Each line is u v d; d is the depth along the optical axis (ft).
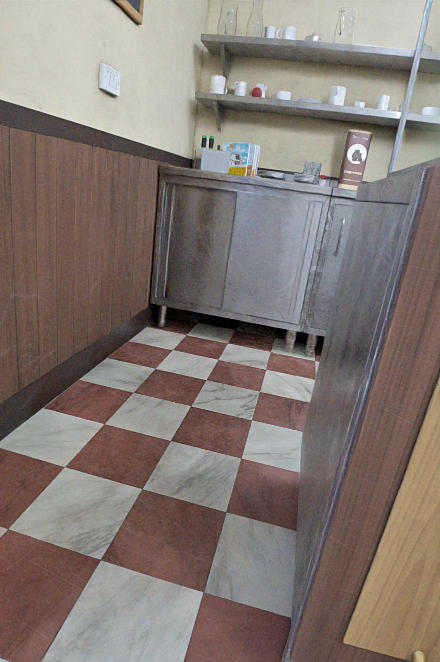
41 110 3.798
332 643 1.992
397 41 7.194
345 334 2.438
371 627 1.879
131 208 6.203
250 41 7.040
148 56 5.723
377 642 1.900
